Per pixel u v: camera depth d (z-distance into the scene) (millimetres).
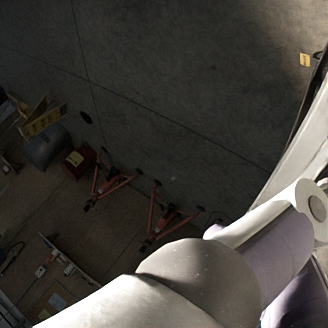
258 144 1460
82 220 2973
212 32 1099
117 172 2818
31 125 2448
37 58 2302
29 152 2904
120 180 3276
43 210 3029
